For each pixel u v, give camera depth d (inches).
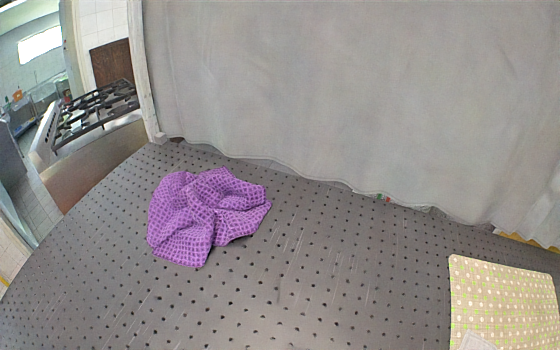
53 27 98.67
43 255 10.21
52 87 117.36
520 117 9.18
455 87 11.03
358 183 18.39
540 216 11.76
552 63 5.49
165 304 10.50
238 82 17.16
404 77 12.37
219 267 12.95
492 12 6.81
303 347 9.46
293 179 19.82
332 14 11.44
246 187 15.76
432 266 13.12
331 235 15.38
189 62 17.91
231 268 12.99
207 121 21.60
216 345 9.17
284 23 13.35
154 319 9.63
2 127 39.69
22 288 7.10
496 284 10.87
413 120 14.07
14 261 22.82
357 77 13.96
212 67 16.81
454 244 14.49
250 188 15.75
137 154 21.69
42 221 47.96
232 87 17.37
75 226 13.31
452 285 11.64
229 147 21.08
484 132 11.89
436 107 12.33
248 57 15.85
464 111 12.02
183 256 12.96
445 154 14.46
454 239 14.88
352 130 16.57
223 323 10.22
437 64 10.82
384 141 15.47
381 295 11.77
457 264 12.94
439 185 16.45
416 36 10.52
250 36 14.74
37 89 100.46
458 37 8.91
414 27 10.13
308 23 12.36
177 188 16.49
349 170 18.70
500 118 10.37
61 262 10.46
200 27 15.18
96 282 10.34
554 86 6.34
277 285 12.34
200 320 10.16
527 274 10.62
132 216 15.19
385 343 9.33
